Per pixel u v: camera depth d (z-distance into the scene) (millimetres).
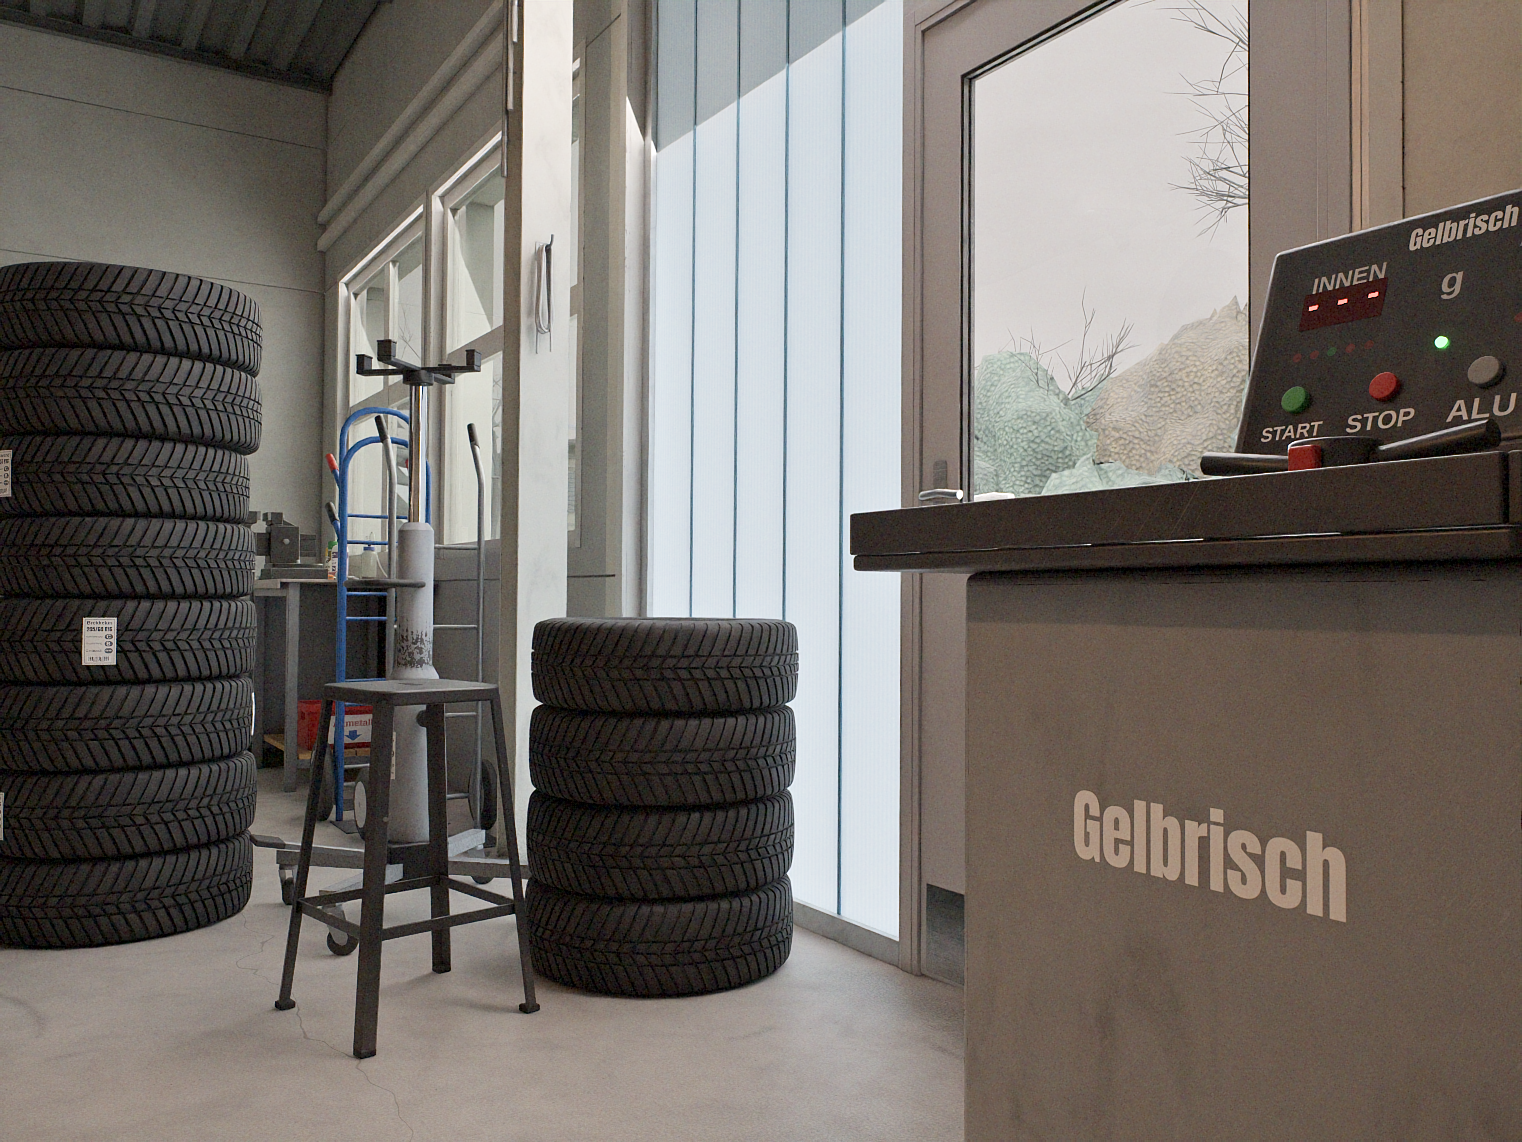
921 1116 1933
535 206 3739
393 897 3321
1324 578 744
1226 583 803
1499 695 655
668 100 3791
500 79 4872
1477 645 665
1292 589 762
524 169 3722
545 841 2604
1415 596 695
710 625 2534
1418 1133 688
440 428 5628
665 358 3776
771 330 3253
